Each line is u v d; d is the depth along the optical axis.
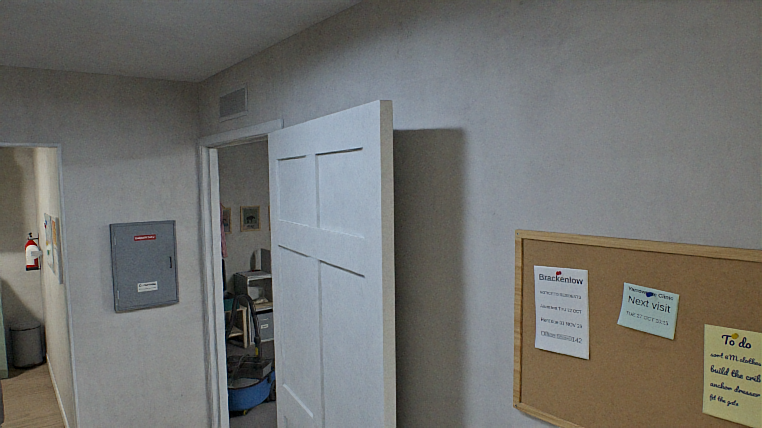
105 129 2.813
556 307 1.181
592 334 1.112
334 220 1.684
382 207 1.369
